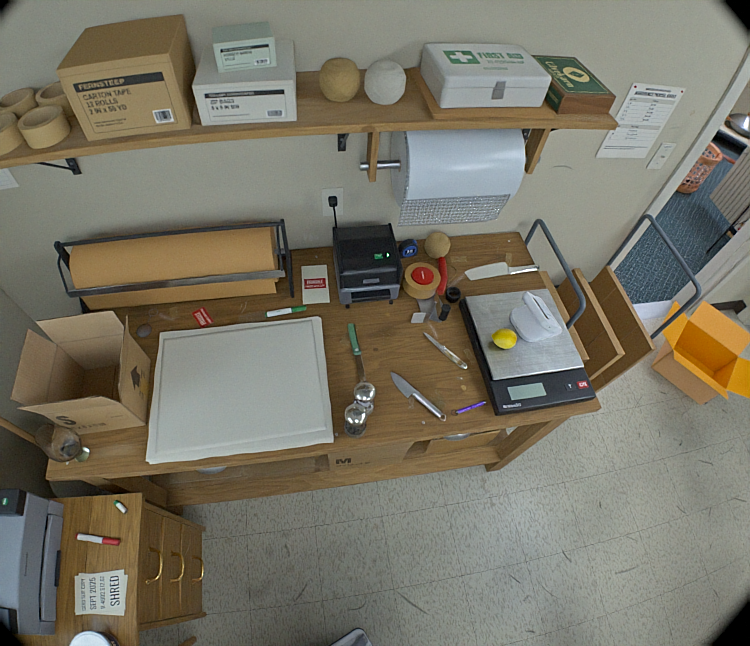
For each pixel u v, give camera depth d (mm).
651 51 1050
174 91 760
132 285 1201
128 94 744
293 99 818
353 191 1347
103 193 1190
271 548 1741
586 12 950
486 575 1716
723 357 2226
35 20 761
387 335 1323
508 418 1186
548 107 953
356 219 1453
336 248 1302
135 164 1132
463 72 850
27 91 843
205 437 1081
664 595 1659
